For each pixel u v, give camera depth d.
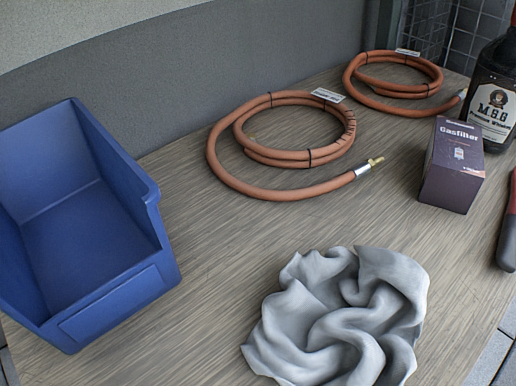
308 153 0.418
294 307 0.265
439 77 0.564
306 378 0.229
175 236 0.364
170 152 0.475
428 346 0.260
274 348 0.254
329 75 0.630
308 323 0.278
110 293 0.254
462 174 0.331
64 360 0.262
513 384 0.420
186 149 0.478
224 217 0.381
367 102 0.531
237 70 0.569
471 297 0.289
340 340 0.252
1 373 0.467
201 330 0.285
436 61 1.129
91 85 0.414
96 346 0.274
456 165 0.337
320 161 0.429
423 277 0.253
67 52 0.370
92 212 0.391
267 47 0.585
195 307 0.302
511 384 0.421
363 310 0.248
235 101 0.604
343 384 0.220
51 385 0.245
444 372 0.242
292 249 0.345
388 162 0.437
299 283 0.275
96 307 0.251
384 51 0.656
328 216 0.375
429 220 0.361
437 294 0.295
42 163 0.368
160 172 0.444
